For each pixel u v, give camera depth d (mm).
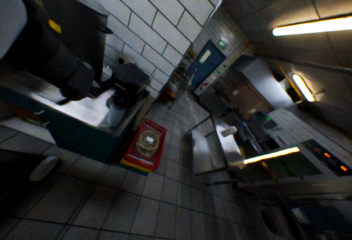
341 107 2382
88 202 898
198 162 1805
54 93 519
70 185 897
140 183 1233
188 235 1198
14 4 109
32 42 140
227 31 3177
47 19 161
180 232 1169
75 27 409
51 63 168
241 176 1198
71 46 454
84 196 907
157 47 702
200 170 1710
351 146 2942
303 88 2830
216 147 2990
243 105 4893
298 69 2496
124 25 646
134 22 627
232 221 1702
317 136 2060
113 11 607
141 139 1196
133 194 1126
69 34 421
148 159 1124
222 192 1982
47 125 660
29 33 137
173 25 611
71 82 221
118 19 629
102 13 427
